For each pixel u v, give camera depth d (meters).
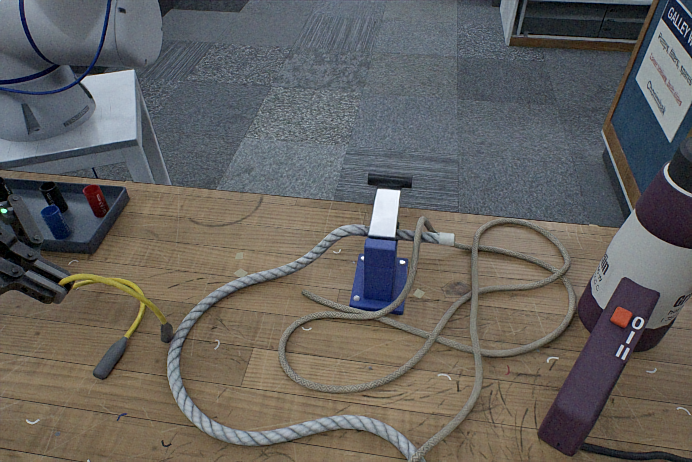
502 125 2.430
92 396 0.486
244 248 0.627
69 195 0.701
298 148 2.311
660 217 0.419
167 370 0.495
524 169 2.177
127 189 0.714
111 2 0.811
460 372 0.499
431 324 0.541
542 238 0.633
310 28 3.294
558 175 2.144
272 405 0.477
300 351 0.519
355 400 0.479
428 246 0.625
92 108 1.048
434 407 0.473
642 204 0.438
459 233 0.641
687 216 0.403
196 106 2.593
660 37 1.722
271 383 0.493
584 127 2.409
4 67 0.896
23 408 0.478
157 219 0.667
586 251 0.616
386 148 2.303
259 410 0.473
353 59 2.961
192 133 2.412
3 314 0.558
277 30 3.277
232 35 3.229
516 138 2.348
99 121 1.026
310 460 0.440
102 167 2.224
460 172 2.167
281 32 3.253
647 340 0.497
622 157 1.930
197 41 3.169
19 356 0.519
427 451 0.428
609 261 0.483
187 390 0.489
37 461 0.442
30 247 0.474
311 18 3.415
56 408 0.477
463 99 2.612
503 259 0.608
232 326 0.542
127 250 0.627
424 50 3.036
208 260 0.613
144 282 0.589
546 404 0.474
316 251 0.562
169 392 0.488
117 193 0.692
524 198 2.038
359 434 0.456
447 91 2.674
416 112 2.525
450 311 0.543
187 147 2.328
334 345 0.524
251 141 2.357
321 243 0.557
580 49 3.021
